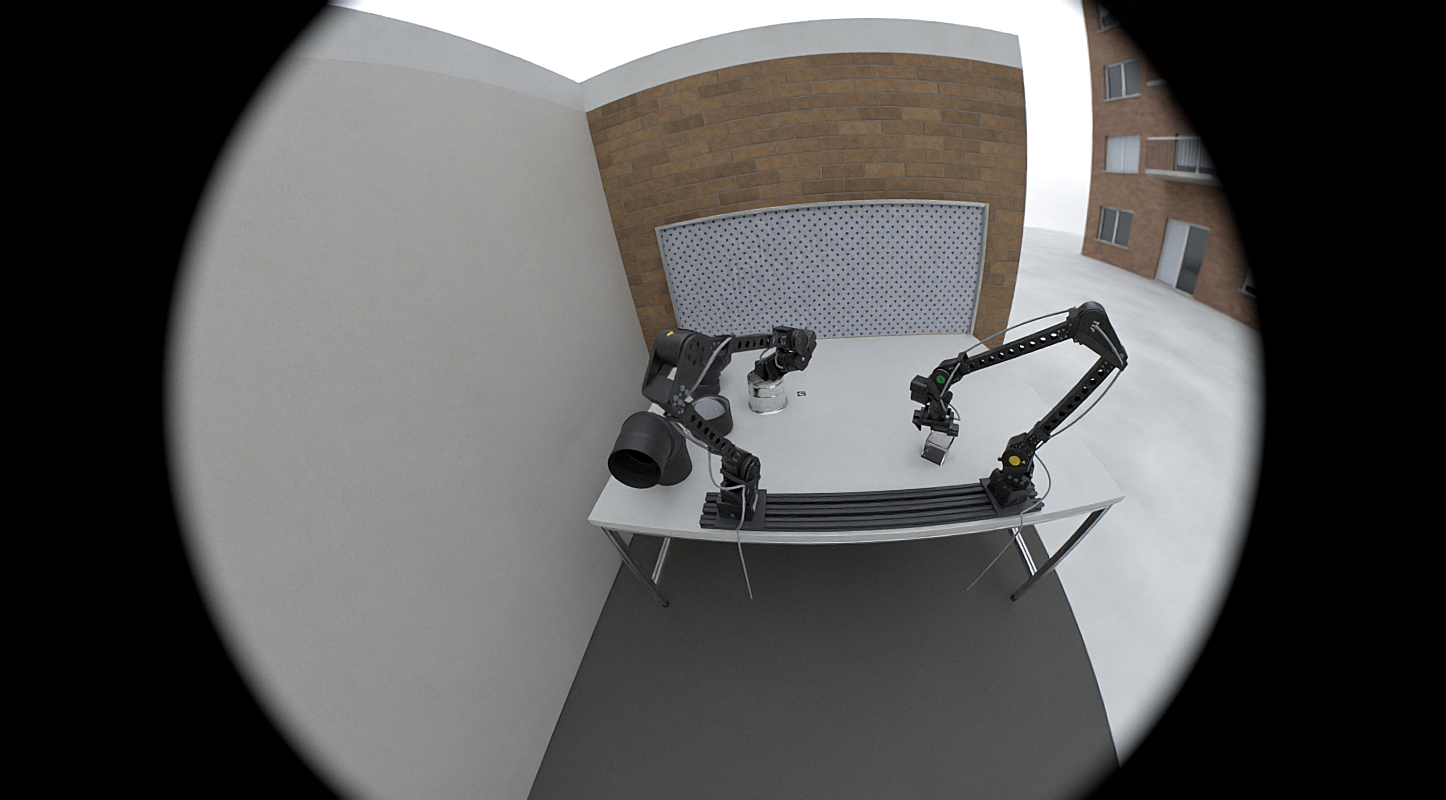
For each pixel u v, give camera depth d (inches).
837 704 34.44
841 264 60.10
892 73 36.83
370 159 16.47
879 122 43.42
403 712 14.85
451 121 24.25
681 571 61.60
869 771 24.10
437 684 20.15
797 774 26.32
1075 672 21.83
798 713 34.62
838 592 51.34
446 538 27.52
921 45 31.52
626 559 43.91
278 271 10.85
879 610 46.18
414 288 25.02
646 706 38.45
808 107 44.93
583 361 56.82
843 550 58.68
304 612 10.40
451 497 29.19
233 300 7.46
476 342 34.05
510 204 37.22
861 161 48.84
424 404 26.88
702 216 61.79
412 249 24.03
